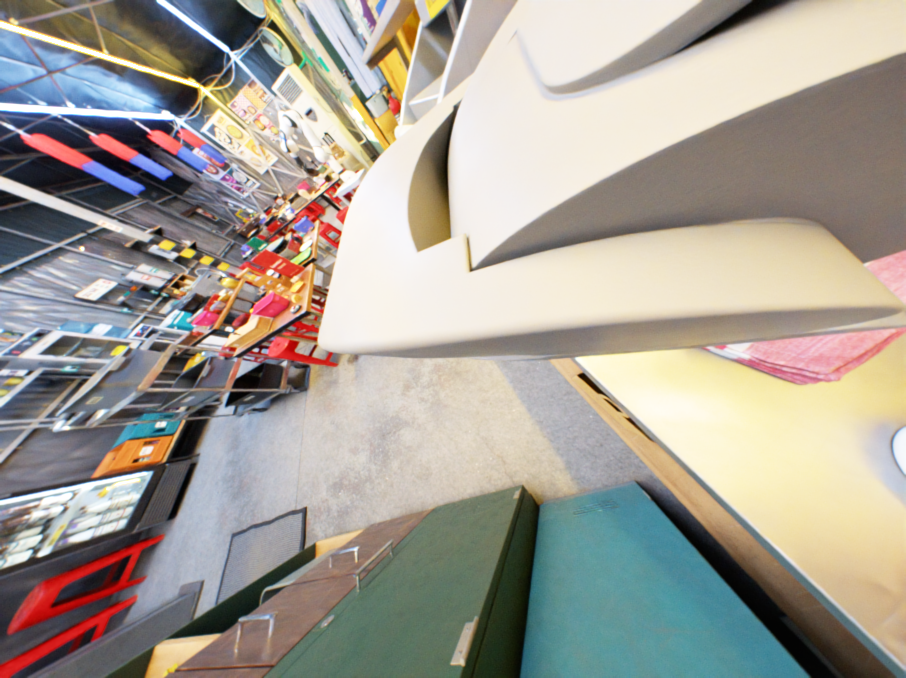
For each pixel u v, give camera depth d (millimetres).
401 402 1293
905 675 92
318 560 855
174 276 3209
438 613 347
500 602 358
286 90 3730
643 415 170
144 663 570
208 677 386
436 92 305
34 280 2309
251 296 3759
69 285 2493
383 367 1524
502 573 405
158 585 1455
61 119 2784
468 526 598
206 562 1362
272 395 1615
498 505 662
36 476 1670
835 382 136
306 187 2664
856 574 105
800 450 130
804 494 122
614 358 199
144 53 2817
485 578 385
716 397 157
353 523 1053
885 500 111
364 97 4193
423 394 1249
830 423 130
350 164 4822
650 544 419
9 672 1134
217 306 1761
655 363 183
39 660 1328
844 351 129
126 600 1468
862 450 121
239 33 3266
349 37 1537
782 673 216
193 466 2047
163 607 1189
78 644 1382
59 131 2897
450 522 664
